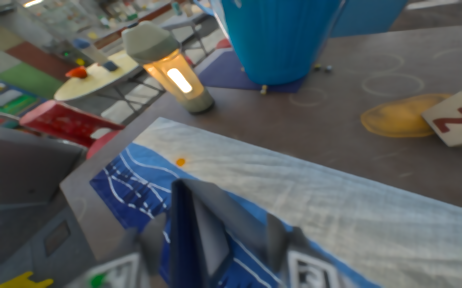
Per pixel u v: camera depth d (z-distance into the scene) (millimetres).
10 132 1194
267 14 164
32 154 1263
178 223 118
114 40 2147
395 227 129
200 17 1142
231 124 273
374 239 128
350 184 159
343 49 311
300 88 277
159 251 78
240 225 110
